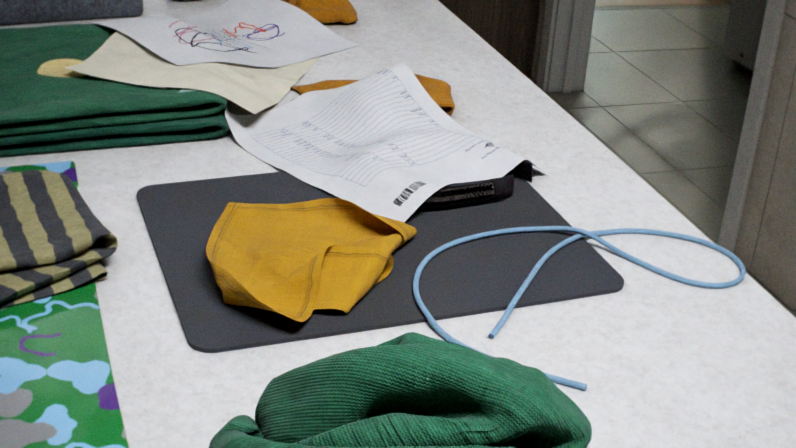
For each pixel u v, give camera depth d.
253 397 0.766
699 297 0.919
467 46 1.422
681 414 0.777
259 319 0.844
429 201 1.004
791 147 2.406
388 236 0.942
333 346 0.826
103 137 1.098
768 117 2.473
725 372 0.825
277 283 0.876
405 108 1.177
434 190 1.001
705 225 2.794
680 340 0.860
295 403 0.625
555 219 1.015
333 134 1.153
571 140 1.183
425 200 1.003
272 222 0.974
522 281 0.916
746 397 0.799
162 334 0.824
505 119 1.221
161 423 0.734
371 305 0.871
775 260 2.500
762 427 0.768
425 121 1.175
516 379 0.593
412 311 0.867
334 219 0.978
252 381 0.782
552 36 3.434
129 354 0.799
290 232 0.960
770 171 2.486
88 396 0.752
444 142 1.098
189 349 0.810
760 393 0.804
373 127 1.152
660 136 3.273
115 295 0.866
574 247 0.972
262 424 0.646
